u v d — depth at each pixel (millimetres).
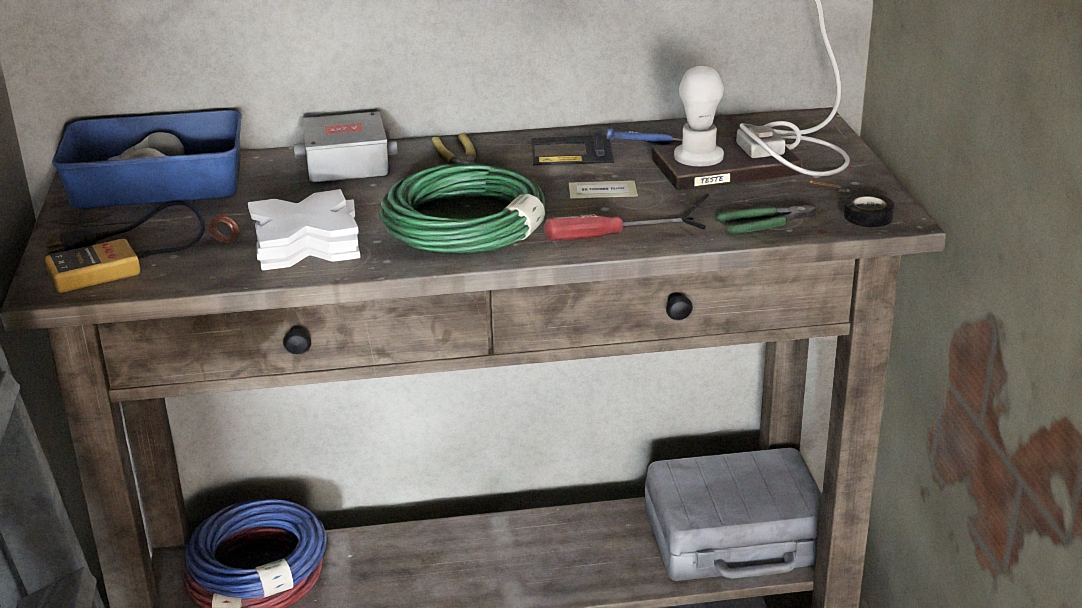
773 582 2120
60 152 1854
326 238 1700
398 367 1776
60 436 2065
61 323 1624
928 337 1954
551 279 1689
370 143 1896
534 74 2032
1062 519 1604
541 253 1712
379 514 2377
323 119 1969
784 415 2276
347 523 2376
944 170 1849
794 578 2127
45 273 1692
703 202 1832
